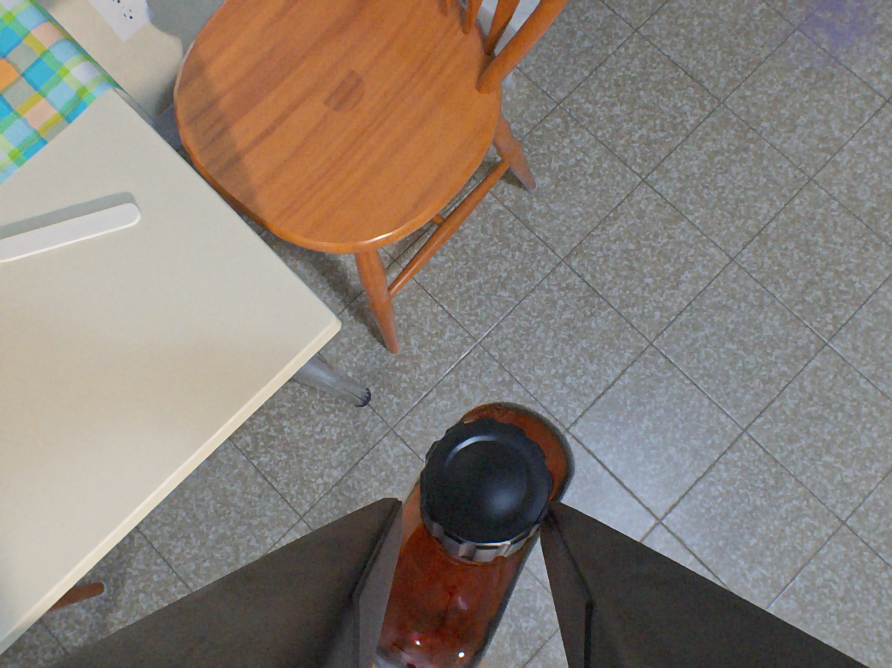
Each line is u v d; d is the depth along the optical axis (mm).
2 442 545
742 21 1407
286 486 1270
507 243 1339
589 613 113
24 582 526
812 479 1242
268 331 554
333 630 101
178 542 1259
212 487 1274
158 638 93
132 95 1221
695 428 1265
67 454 542
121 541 1262
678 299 1308
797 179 1343
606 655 100
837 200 1333
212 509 1267
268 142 915
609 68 1398
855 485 1237
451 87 918
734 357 1285
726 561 1222
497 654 1207
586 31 1414
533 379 1290
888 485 1236
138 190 580
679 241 1329
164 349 555
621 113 1379
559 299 1316
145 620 99
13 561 529
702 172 1352
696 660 88
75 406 549
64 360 556
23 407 550
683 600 110
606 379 1286
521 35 808
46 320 562
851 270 1307
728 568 1219
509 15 839
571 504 1248
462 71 920
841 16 1401
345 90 927
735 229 1329
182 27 1191
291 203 895
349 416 1289
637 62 1398
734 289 1308
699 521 1235
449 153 899
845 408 1262
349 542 141
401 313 1321
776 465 1248
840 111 1365
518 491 161
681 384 1280
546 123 1381
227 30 942
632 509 1243
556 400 1282
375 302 1090
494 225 1346
